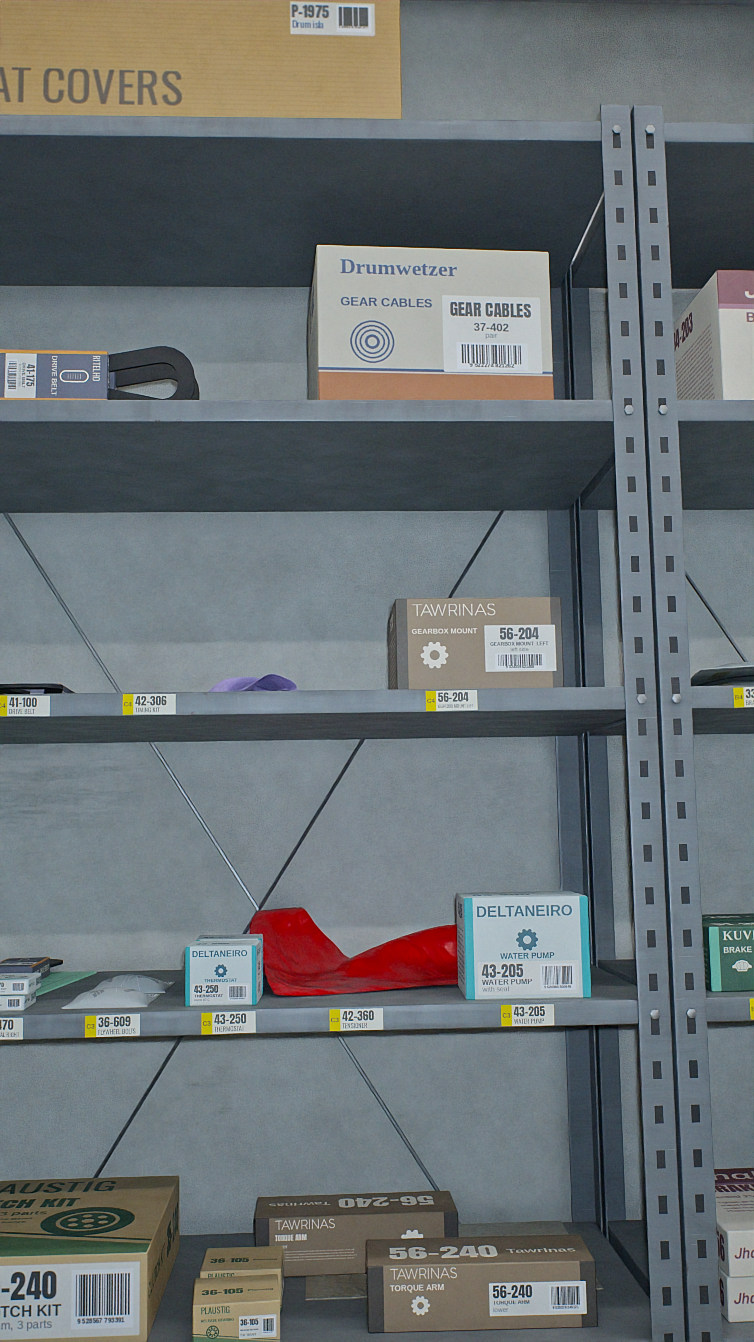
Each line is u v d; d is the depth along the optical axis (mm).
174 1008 1469
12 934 1913
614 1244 1807
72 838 1935
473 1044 1927
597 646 1977
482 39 2133
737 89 2145
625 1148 1919
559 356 2033
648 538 1541
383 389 1576
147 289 2049
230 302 2054
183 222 1802
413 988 1614
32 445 1619
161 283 2002
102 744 1955
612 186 1596
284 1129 1898
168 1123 1890
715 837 1984
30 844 1931
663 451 1555
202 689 1973
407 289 1595
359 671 1989
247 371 2041
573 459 1723
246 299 2056
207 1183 1883
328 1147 1898
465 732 1842
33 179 1677
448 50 2127
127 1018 1444
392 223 1816
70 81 1628
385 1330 1467
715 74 2146
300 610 1997
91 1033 1440
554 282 2023
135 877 1933
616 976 1703
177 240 1857
